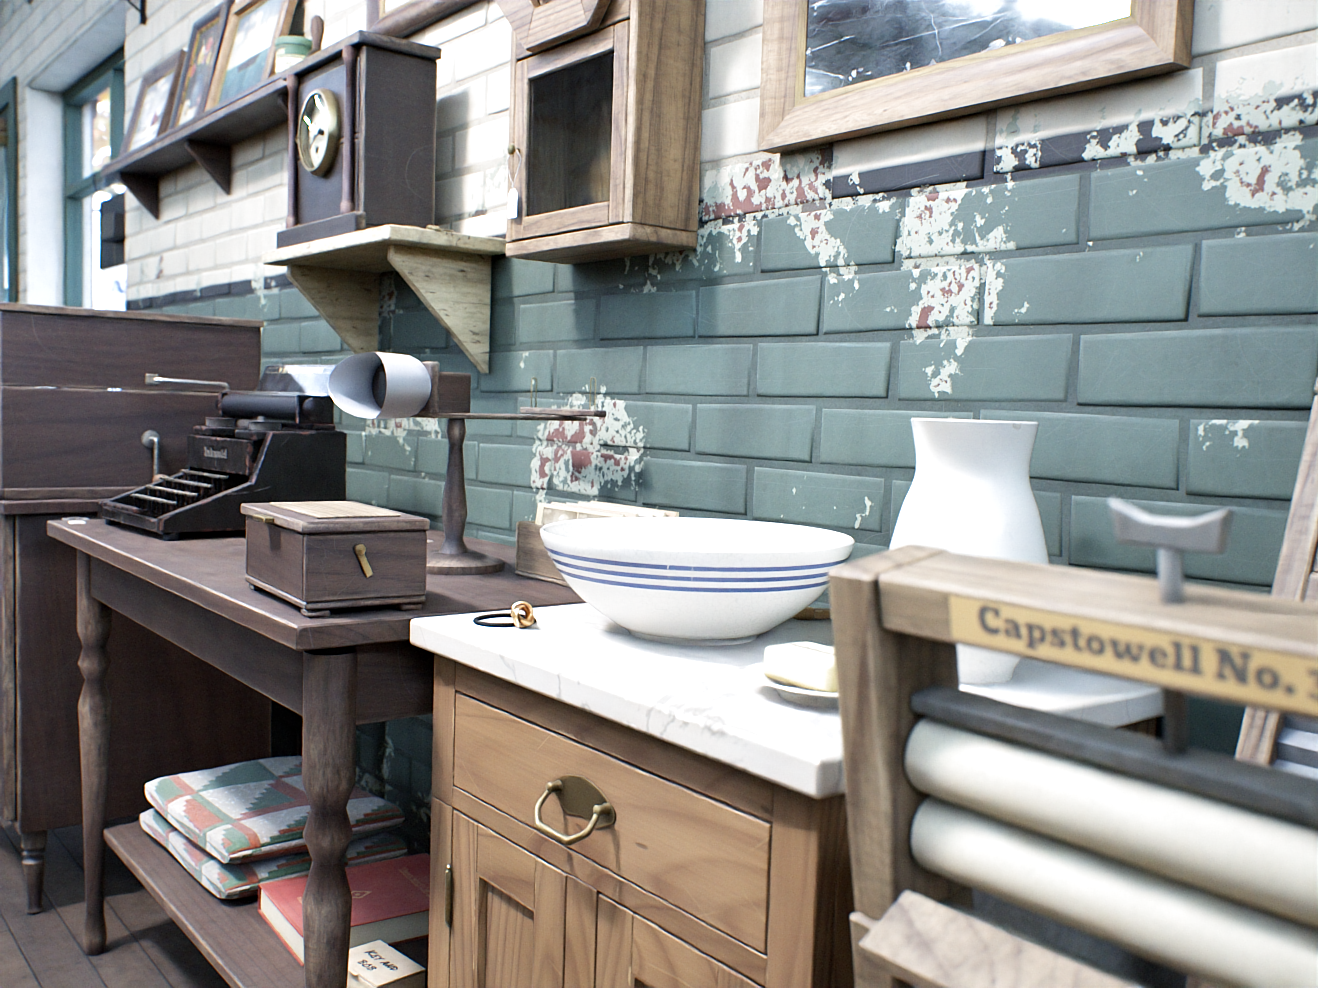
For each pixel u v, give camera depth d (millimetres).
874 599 646
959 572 631
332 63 2035
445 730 1232
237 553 1706
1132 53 1065
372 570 1259
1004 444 1002
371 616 1249
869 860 684
